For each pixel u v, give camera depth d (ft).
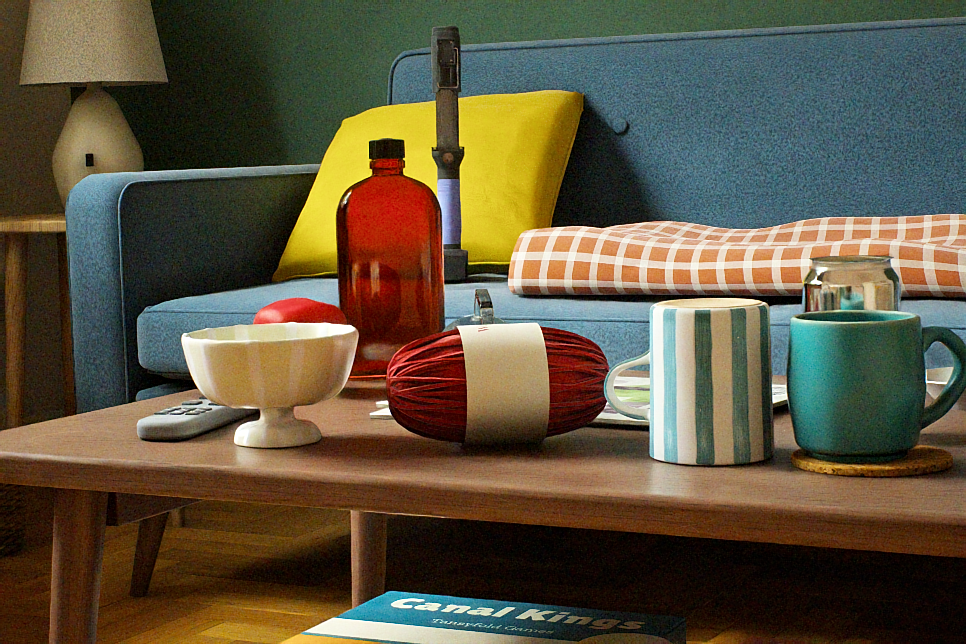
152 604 8.569
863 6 9.658
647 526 3.597
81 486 4.243
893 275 4.114
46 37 10.555
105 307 8.428
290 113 11.343
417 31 10.884
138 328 8.320
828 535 3.430
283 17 11.301
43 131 11.883
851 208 8.993
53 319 12.000
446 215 8.484
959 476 3.696
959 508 3.384
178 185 8.750
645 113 9.500
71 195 8.490
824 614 8.051
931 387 4.558
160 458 4.183
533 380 4.114
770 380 3.952
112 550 9.755
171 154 11.783
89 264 8.442
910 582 8.580
